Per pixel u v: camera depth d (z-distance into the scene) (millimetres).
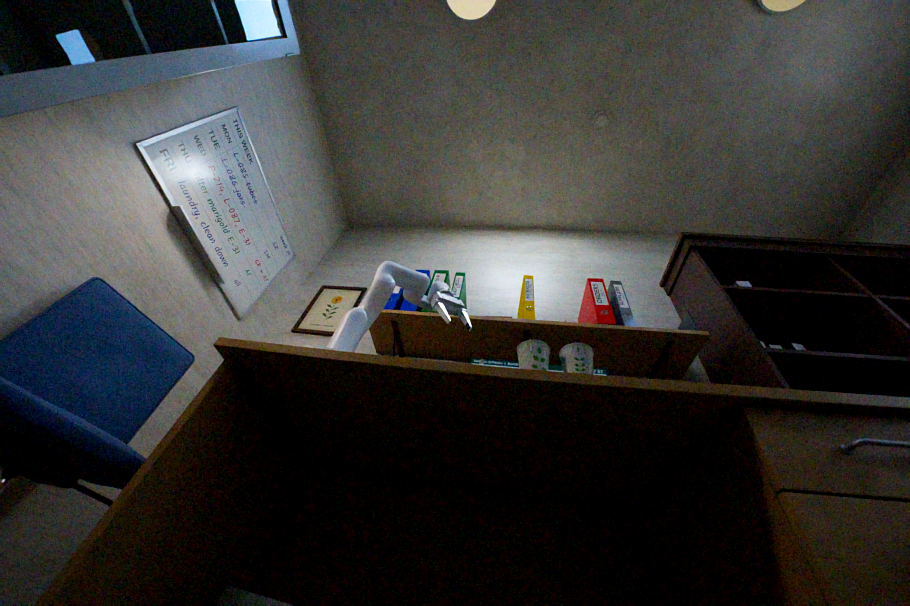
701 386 603
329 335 1835
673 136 1977
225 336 1607
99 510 1055
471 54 1898
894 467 476
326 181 2441
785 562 449
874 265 1507
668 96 1845
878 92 1603
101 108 996
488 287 2068
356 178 2565
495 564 918
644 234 2420
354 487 1113
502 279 2119
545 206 2449
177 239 1317
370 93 2138
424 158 2373
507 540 963
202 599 710
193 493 689
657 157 2077
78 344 893
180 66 826
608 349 1420
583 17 1684
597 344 1412
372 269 2305
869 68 1550
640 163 2123
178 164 1280
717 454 638
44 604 433
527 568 904
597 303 1453
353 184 2603
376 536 994
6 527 817
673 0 1561
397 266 1261
